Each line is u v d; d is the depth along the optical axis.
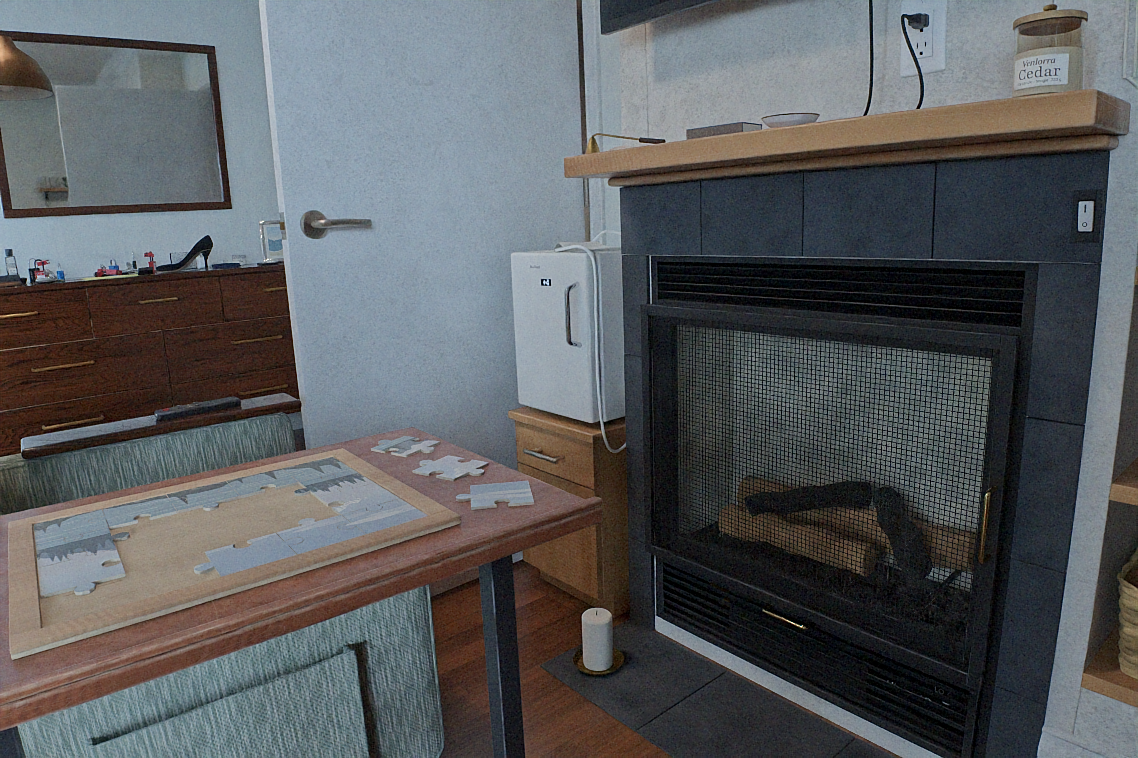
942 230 1.087
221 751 0.917
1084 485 0.999
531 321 1.808
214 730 0.908
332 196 1.627
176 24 3.136
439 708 1.191
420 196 1.776
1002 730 1.129
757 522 1.539
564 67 2.023
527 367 1.853
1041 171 0.969
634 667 1.608
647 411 1.598
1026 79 0.861
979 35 1.008
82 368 2.679
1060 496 1.015
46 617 0.530
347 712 1.023
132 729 0.887
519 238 1.995
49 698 0.446
